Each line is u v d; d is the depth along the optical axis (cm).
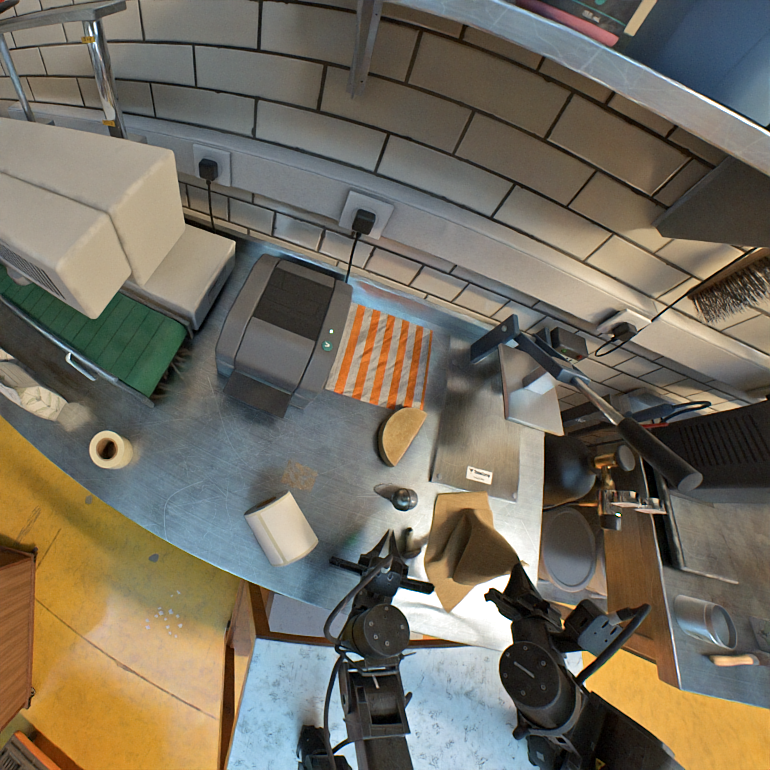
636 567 29.3
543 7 14.2
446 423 53.0
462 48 31.0
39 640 66.2
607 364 49.6
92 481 48.3
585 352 41.3
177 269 66.8
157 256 44.0
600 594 46.2
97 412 57.1
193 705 56.3
